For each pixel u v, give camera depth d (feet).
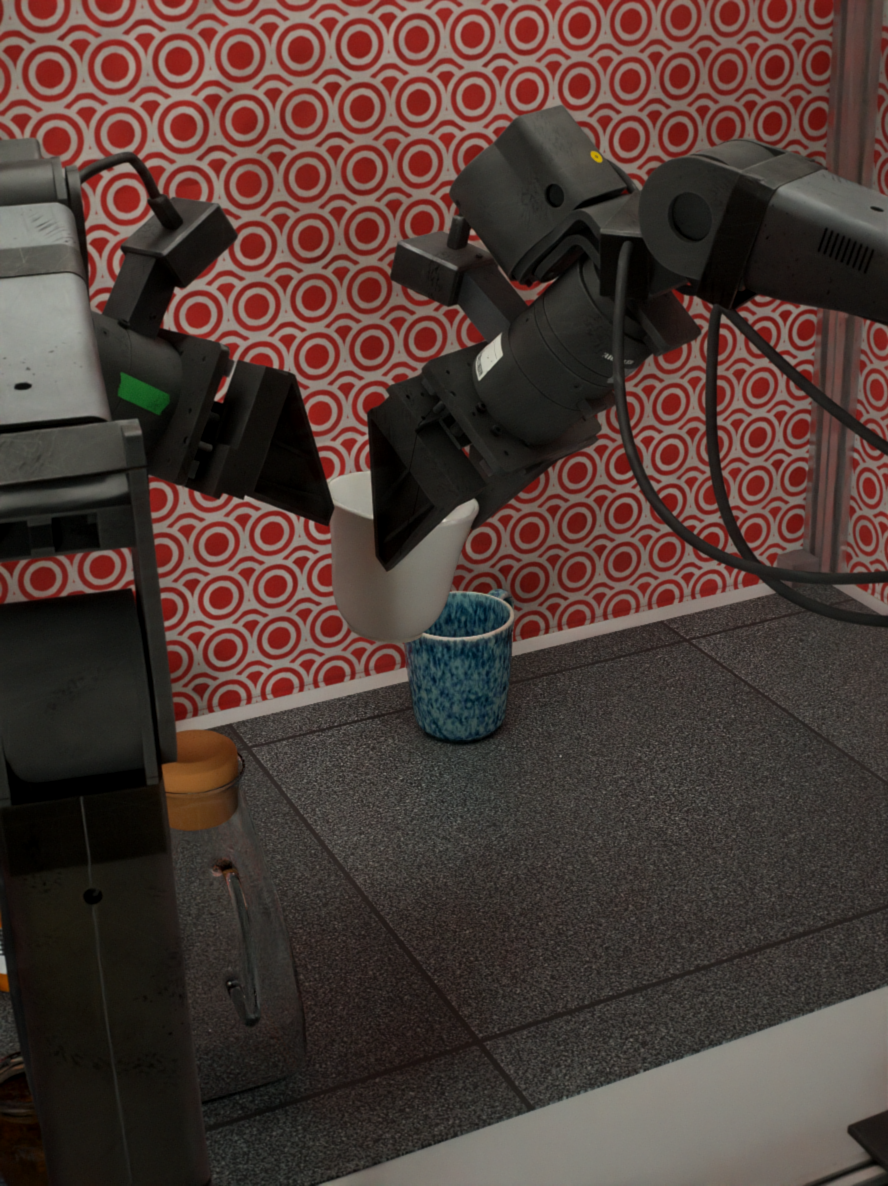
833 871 4.035
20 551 2.030
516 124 2.934
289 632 4.826
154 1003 2.156
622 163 4.742
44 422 2.052
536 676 4.945
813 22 4.837
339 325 4.560
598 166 2.987
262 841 4.211
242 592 4.720
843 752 4.521
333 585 3.442
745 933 3.829
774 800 4.320
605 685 4.886
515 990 3.671
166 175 4.223
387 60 4.355
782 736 4.604
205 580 4.660
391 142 4.438
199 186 4.268
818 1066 3.437
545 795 4.370
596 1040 3.518
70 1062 2.146
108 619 2.045
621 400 2.750
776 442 5.311
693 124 4.792
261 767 4.527
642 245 2.851
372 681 4.957
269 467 3.055
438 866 4.097
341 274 4.511
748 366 5.165
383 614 3.380
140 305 2.915
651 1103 3.355
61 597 2.093
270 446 3.046
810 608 2.698
